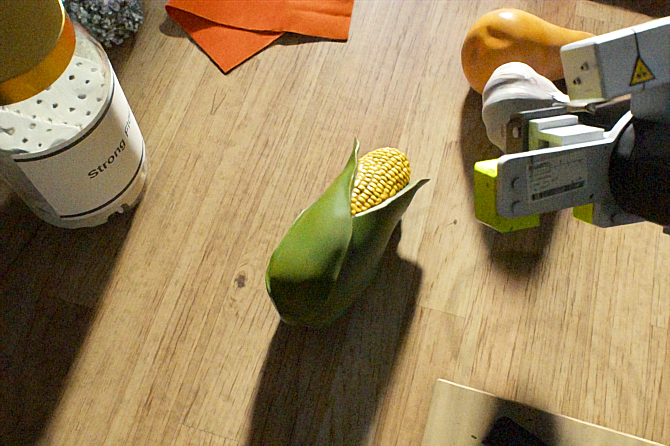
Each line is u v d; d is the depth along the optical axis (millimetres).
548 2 560
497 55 464
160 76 524
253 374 422
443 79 525
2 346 429
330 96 517
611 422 411
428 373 423
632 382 421
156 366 424
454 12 555
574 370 425
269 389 418
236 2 553
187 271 453
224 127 504
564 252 460
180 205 475
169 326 436
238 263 455
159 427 408
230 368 424
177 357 427
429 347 431
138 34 543
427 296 446
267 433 407
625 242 464
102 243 461
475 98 517
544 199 297
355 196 413
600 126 376
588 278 452
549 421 400
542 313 441
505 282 450
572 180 298
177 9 553
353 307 442
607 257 459
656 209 266
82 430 407
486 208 306
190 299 444
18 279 450
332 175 486
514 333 435
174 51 535
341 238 396
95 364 425
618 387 420
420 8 557
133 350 429
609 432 397
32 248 460
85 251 459
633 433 408
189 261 456
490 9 556
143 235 464
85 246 460
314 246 396
